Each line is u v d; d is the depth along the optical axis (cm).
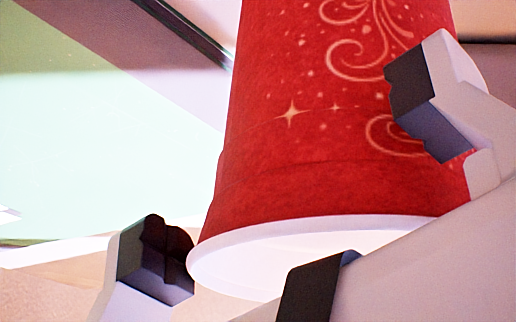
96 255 58.8
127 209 44.8
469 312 9.5
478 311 9.4
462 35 28.0
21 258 60.4
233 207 15.6
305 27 16.8
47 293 83.9
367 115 15.3
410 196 14.3
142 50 27.4
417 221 13.9
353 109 15.4
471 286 9.6
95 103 31.5
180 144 35.6
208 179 39.9
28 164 38.1
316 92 15.9
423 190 14.5
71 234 50.0
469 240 10.0
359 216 13.9
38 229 49.1
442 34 13.8
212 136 34.7
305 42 16.6
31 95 30.8
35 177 39.9
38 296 84.8
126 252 17.8
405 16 16.8
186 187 41.1
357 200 14.2
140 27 25.9
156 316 18.1
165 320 18.2
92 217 46.3
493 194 10.2
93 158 37.3
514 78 26.9
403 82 13.9
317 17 16.8
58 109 32.1
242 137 16.6
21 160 37.6
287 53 16.7
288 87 16.3
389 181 14.5
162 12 25.9
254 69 17.3
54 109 32.1
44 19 25.3
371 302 10.7
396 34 16.5
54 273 65.1
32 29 26.0
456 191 14.9
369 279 10.9
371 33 16.4
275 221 14.3
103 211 45.2
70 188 41.4
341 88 15.8
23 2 24.3
